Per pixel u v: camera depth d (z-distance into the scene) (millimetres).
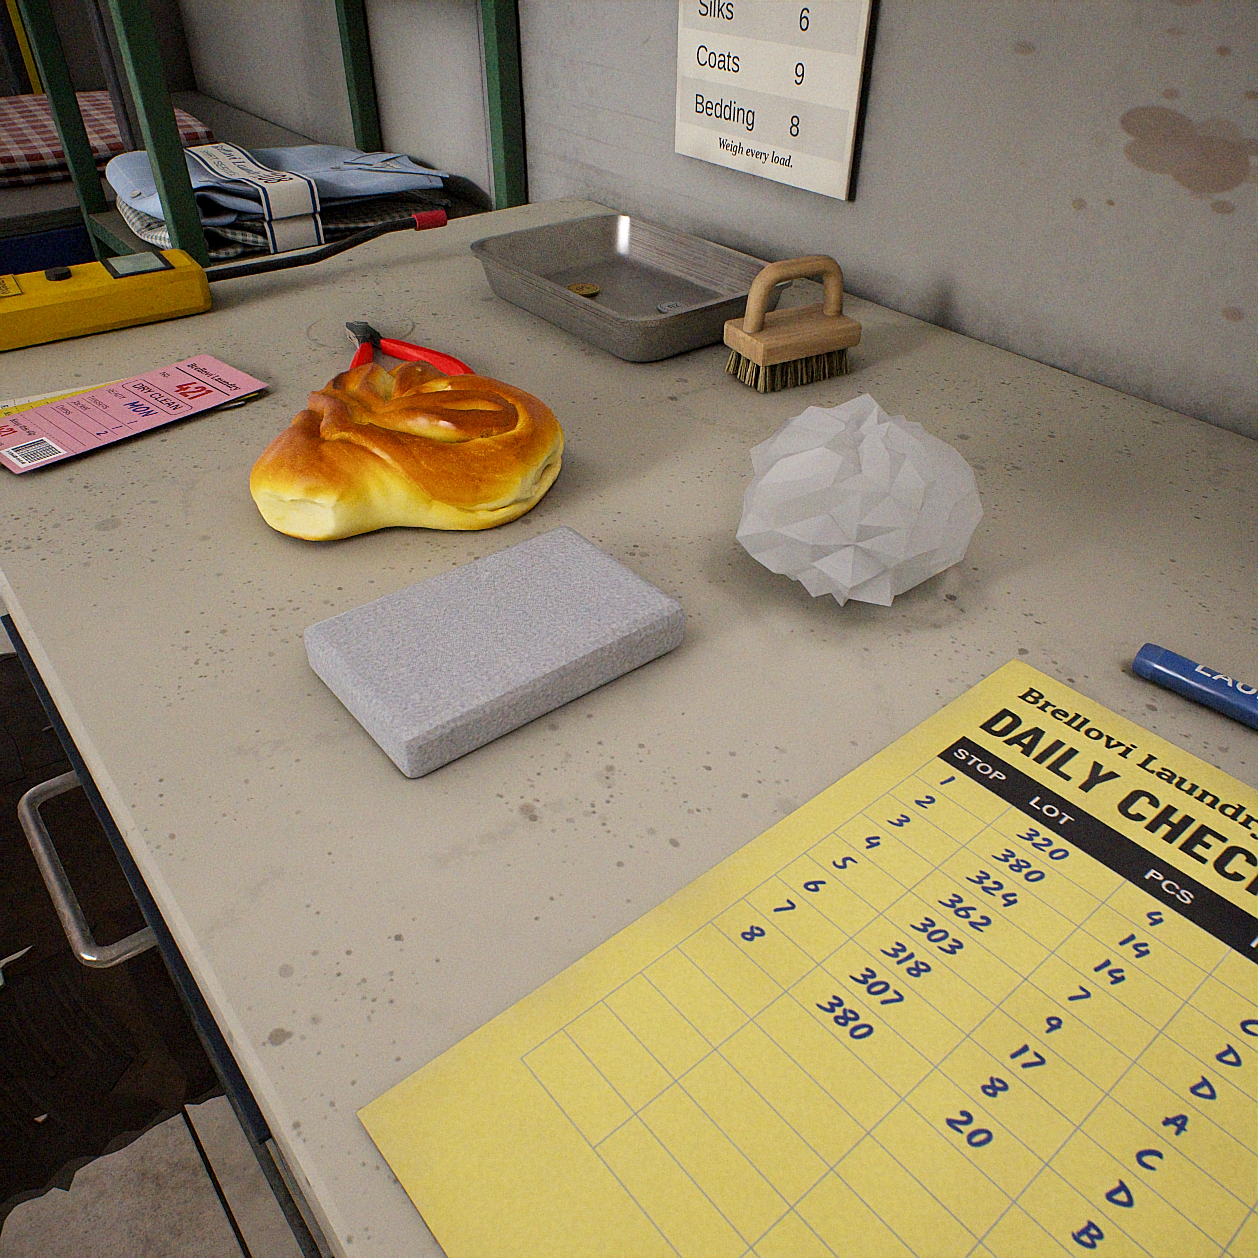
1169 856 336
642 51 862
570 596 418
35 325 677
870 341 696
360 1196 252
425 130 1187
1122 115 580
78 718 392
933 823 348
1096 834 344
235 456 562
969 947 309
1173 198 575
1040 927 314
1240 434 593
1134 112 574
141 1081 1177
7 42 1484
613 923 317
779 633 435
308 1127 266
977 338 708
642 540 494
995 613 447
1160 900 322
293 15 1344
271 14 1395
